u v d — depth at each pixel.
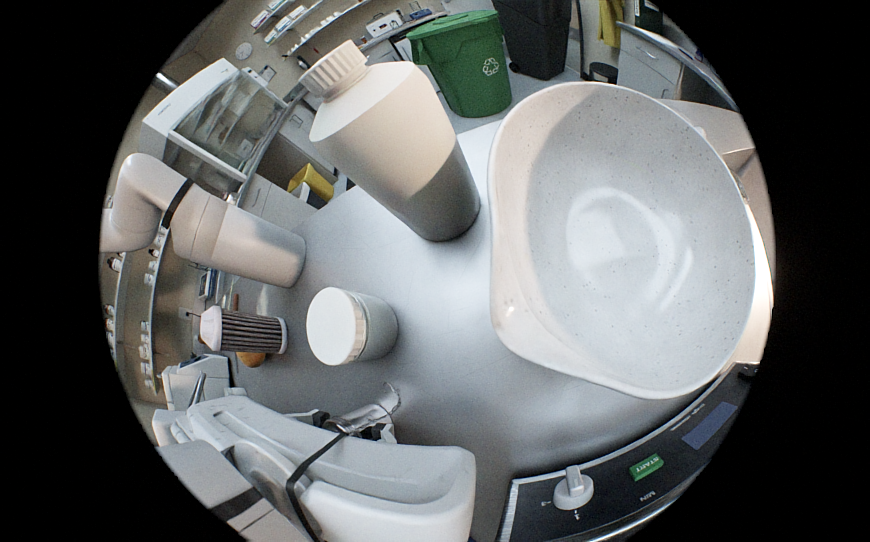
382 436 0.114
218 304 0.531
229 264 0.169
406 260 0.200
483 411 0.135
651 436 0.053
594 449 0.084
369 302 0.163
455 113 1.539
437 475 0.061
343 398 0.185
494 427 0.127
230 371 0.353
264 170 1.408
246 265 0.190
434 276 0.184
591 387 0.108
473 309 0.163
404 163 0.096
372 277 0.211
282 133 1.180
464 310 0.166
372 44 1.049
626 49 0.302
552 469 0.092
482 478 0.110
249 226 0.188
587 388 0.109
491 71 0.987
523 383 0.131
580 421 0.101
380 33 1.083
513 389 0.132
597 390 0.105
